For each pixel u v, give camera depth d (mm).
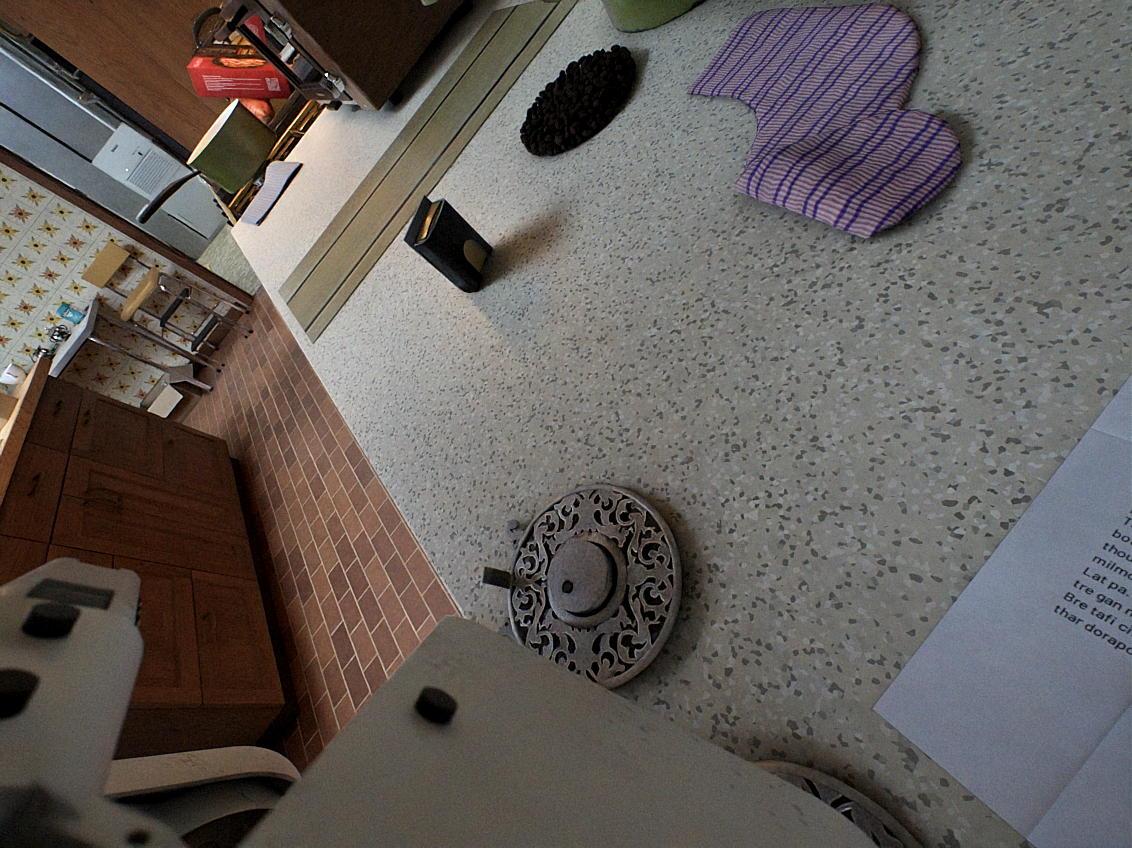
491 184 481
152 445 2237
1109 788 132
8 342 3238
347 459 2147
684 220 313
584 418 289
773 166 267
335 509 2034
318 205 779
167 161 5325
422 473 350
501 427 325
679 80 381
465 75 653
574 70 461
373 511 1886
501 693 65
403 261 518
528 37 587
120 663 51
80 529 1597
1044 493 164
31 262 3136
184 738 1385
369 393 440
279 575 2056
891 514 186
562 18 555
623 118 402
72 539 1542
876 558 182
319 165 883
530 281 377
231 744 1492
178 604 1596
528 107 509
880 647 171
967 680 156
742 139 315
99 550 1573
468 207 487
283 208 894
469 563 291
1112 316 174
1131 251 179
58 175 4933
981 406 184
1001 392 183
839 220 241
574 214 382
